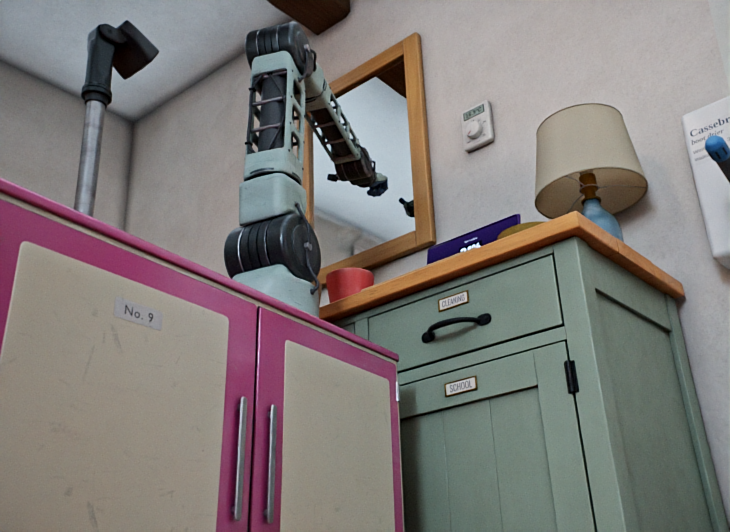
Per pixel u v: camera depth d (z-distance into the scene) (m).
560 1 2.067
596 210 1.621
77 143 3.102
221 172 2.838
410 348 1.446
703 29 1.781
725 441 1.494
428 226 2.090
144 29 2.844
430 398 1.384
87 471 0.750
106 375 0.792
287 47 1.565
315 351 1.115
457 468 1.316
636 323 1.426
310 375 1.090
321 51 2.671
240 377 0.964
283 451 1.000
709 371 1.547
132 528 0.778
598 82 1.914
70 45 2.907
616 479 1.136
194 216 2.862
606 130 1.625
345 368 1.173
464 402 1.336
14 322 0.723
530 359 1.279
